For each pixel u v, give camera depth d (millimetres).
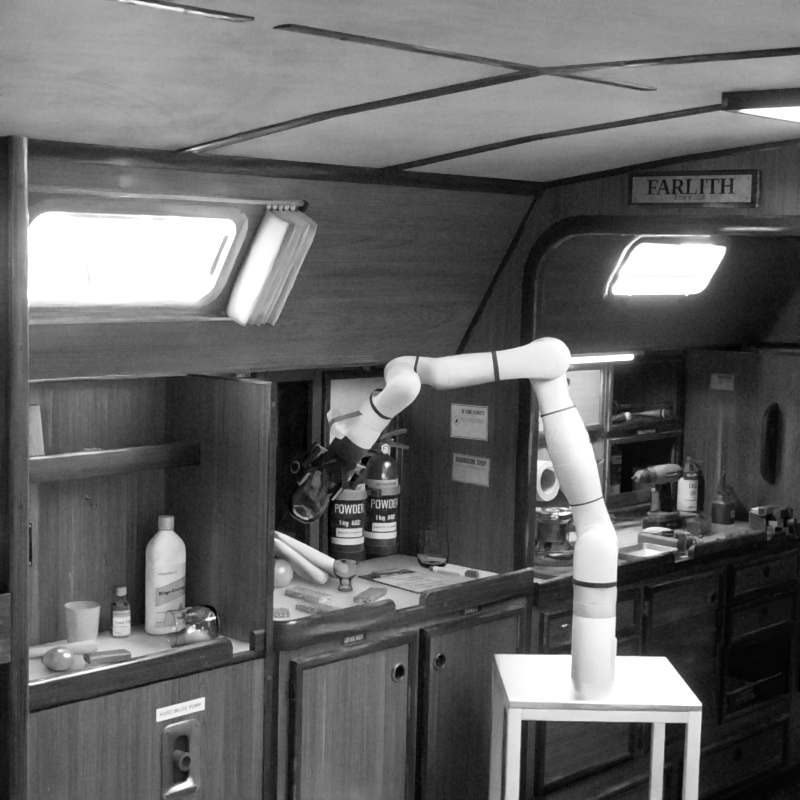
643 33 1886
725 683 4505
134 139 2679
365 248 3373
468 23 1839
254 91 2333
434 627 3487
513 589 3691
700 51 2036
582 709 3155
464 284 3709
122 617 3169
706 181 3340
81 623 3186
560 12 1740
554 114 2709
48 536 3106
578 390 4587
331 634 3235
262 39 1964
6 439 2592
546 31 1889
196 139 2726
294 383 3824
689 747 3163
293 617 3315
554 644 3849
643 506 4906
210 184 2943
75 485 3144
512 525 3786
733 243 4477
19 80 2151
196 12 1776
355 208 3267
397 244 3439
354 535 3815
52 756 2755
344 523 3807
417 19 1817
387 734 3408
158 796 2948
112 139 2663
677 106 2689
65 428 3113
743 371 4899
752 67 2189
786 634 4804
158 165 2818
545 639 3807
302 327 3401
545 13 1750
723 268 4533
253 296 3116
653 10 1711
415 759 3507
